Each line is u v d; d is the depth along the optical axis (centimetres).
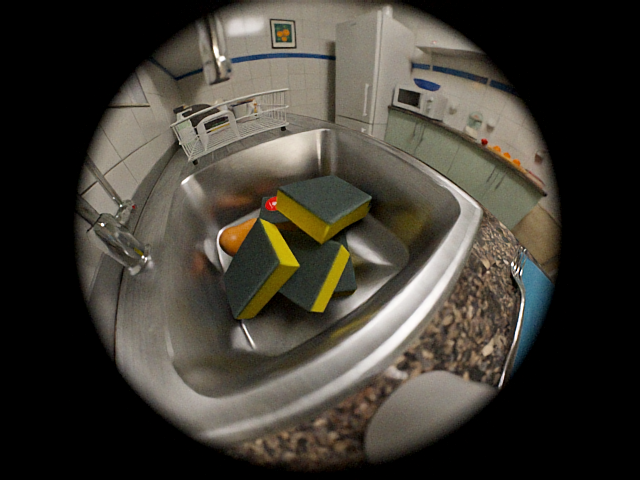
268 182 38.2
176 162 33.9
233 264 24.5
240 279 21.7
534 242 53.2
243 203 37.6
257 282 18.8
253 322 23.6
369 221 37.8
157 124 32.0
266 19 51.6
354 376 6.8
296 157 38.0
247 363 14.3
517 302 7.1
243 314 20.7
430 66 70.4
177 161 34.4
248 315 21.7
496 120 53.0
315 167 43.4
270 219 34.0
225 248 28.0
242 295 20.3
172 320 9.2
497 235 13.3
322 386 6.6
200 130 28.4
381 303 12.4
